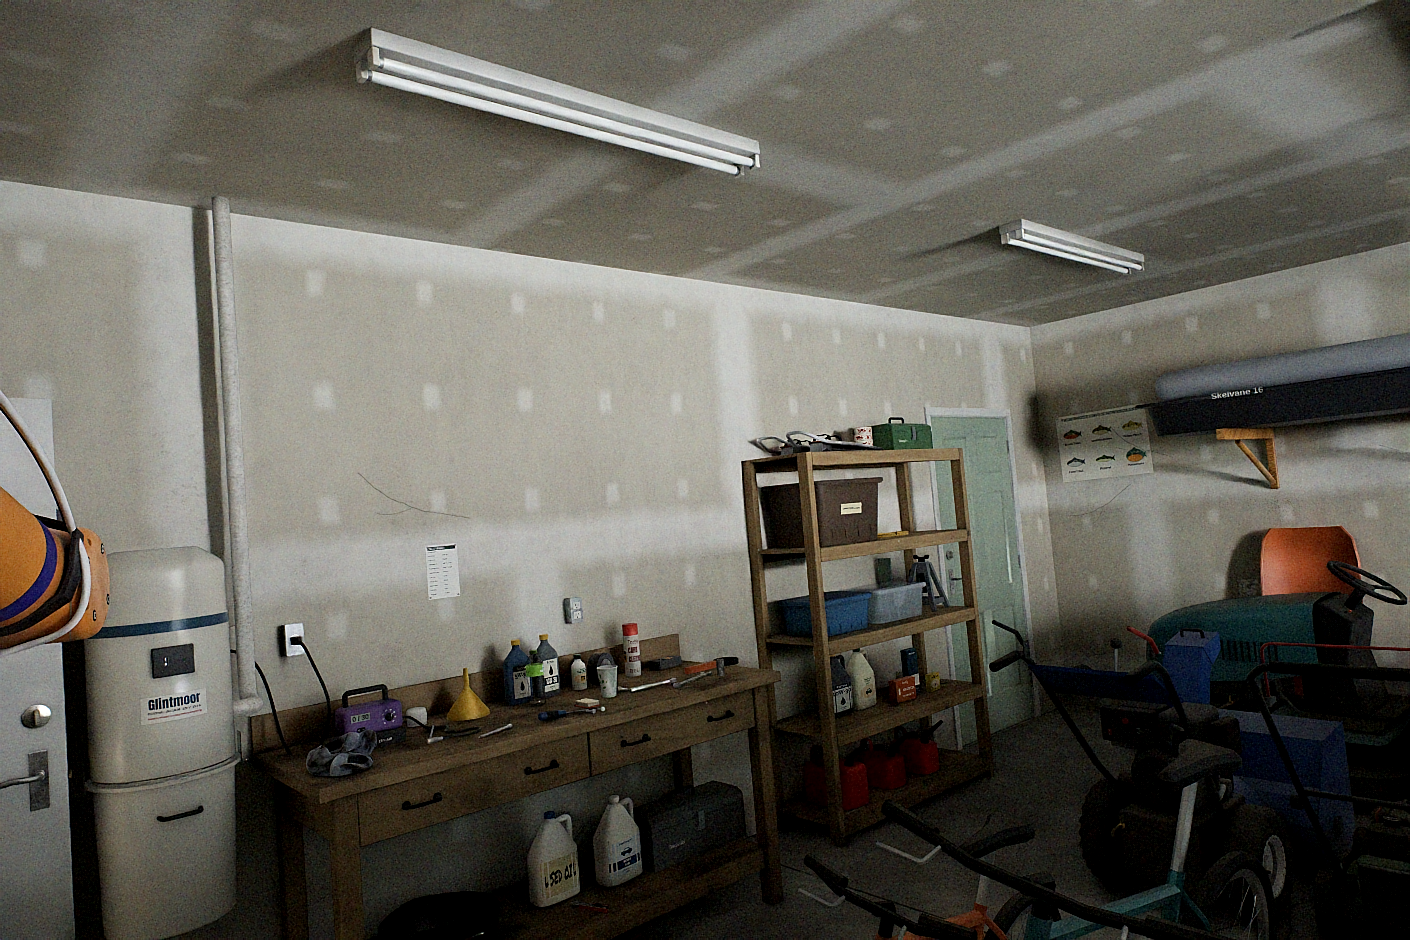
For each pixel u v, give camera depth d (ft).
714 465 14.411
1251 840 9.956
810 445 14.517
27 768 7.724
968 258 14.616
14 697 7.711
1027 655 10.513
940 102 8.694
